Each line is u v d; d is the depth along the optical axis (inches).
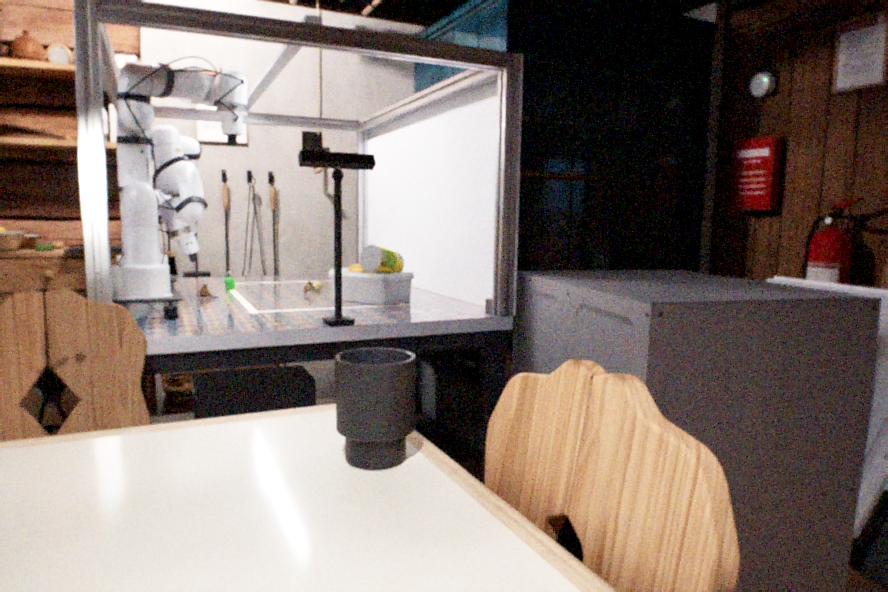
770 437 43.07
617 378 18.29
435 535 18.28
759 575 44.60
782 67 98.84
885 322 53.71
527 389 22.49
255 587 15.50
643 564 16.45
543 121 93.75
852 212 89.91
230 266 113.67
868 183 87.61
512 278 59.29
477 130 64.96
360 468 22.97
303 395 75.85
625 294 43.20
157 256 59.08
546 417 21.23
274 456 24.11
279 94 113.52
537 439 21.56
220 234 112.18
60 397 98.44
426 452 25.05
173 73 56.93
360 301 67.28
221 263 112.91
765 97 101.94
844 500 45.86
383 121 88.25
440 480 22.17
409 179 83.07
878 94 85.66
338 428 23.11
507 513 19.91
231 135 61.43
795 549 45.34
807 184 96.11
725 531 14.79
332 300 68.83
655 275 60.15
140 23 43.69
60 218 105.47
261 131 112.99
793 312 42.12
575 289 49.08
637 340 40.73
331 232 121.20
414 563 16.75
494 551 17.43
